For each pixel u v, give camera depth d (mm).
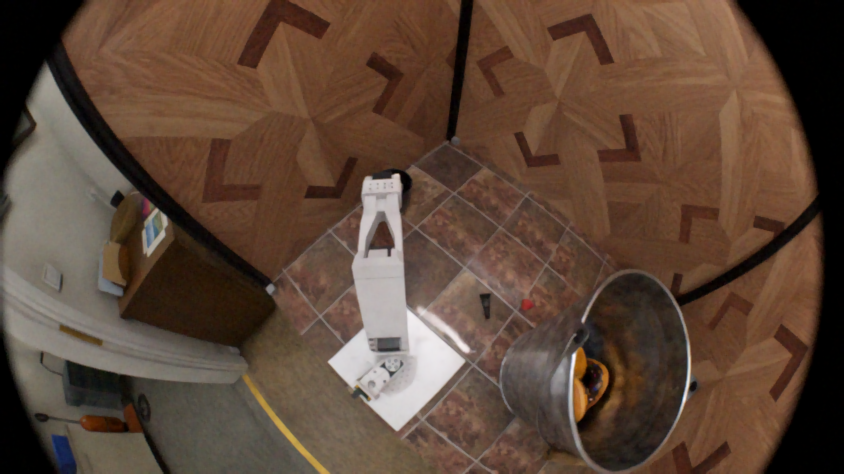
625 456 148
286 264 518
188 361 657
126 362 366
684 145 205
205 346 852
